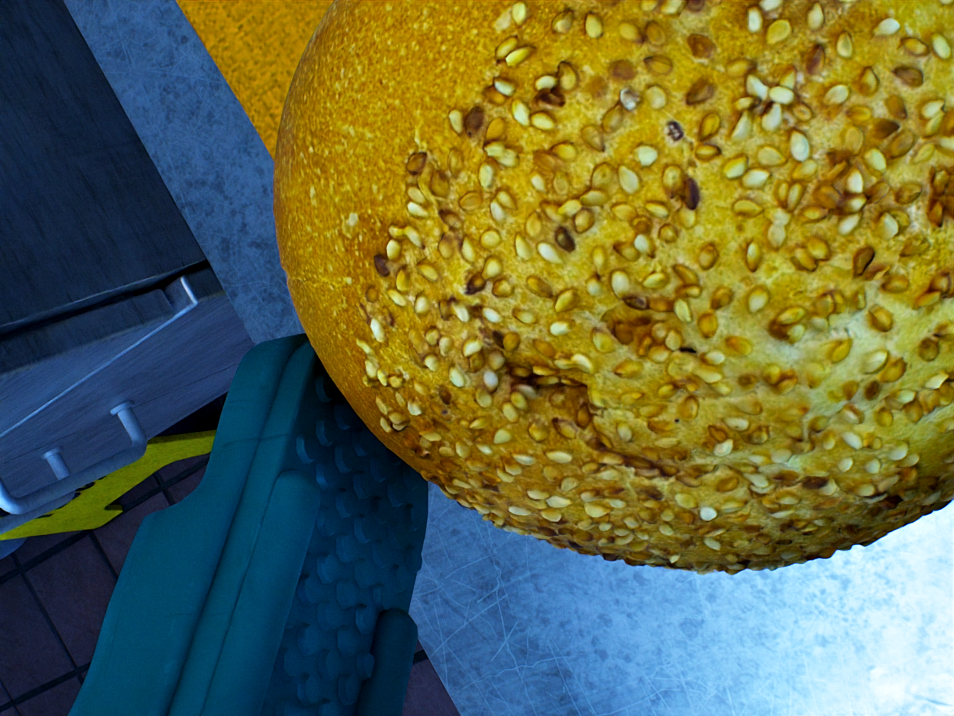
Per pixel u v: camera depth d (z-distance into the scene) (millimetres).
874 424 125
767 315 118
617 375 124
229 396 156
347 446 157
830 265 116
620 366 123
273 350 158
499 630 505
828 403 122
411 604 521
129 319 789
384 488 164
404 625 157
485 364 128
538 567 490
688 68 113
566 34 116
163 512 146
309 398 153
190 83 507
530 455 133
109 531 1891
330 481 152
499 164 118
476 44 119
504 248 121
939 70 114
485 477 138
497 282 122
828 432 125
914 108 114
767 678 459
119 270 780
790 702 457
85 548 1921
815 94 113
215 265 523
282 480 144
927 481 131
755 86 112
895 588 430
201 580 136
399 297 128
